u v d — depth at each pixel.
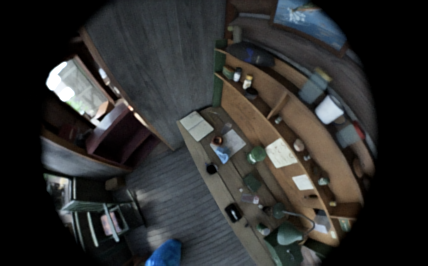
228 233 1.037
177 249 0.813
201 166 0.801
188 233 1.038
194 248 0.916
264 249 0.433
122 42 0.286
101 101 2.041
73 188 0.541
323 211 0.302
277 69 0.358
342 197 0.190
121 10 0.152
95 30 0.146
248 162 0.811
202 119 1.018
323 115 0.207
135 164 1.463
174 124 1.130
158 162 1.570
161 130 1.088
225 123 1.004
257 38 0.365
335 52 0.110
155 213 1.158
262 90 0.515
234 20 0.385
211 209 1.229
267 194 0.668
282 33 0.242
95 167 0.821
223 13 0.373
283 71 0.336
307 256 0.390
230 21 0.400
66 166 0.465
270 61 0.301
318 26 0.105
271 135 0.611
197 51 0.570
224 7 0.335
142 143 1.664
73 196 0.491
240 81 0.643
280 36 0.258
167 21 0.318
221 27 0.463
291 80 0.324
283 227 0.303
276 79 0.323
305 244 0.355
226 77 0.666
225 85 0.844
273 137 0.600
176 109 0.959
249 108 0.707
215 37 0.521
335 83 0.174
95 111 2.090
